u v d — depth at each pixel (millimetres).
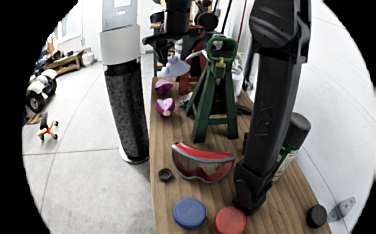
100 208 876
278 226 319
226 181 415
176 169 429
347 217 321
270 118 200
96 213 841
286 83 164
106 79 777
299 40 125
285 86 166
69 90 2041
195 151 389
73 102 1773
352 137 346
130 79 811
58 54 2260
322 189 482
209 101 459
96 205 884
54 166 1012
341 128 395
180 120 581
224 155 396
